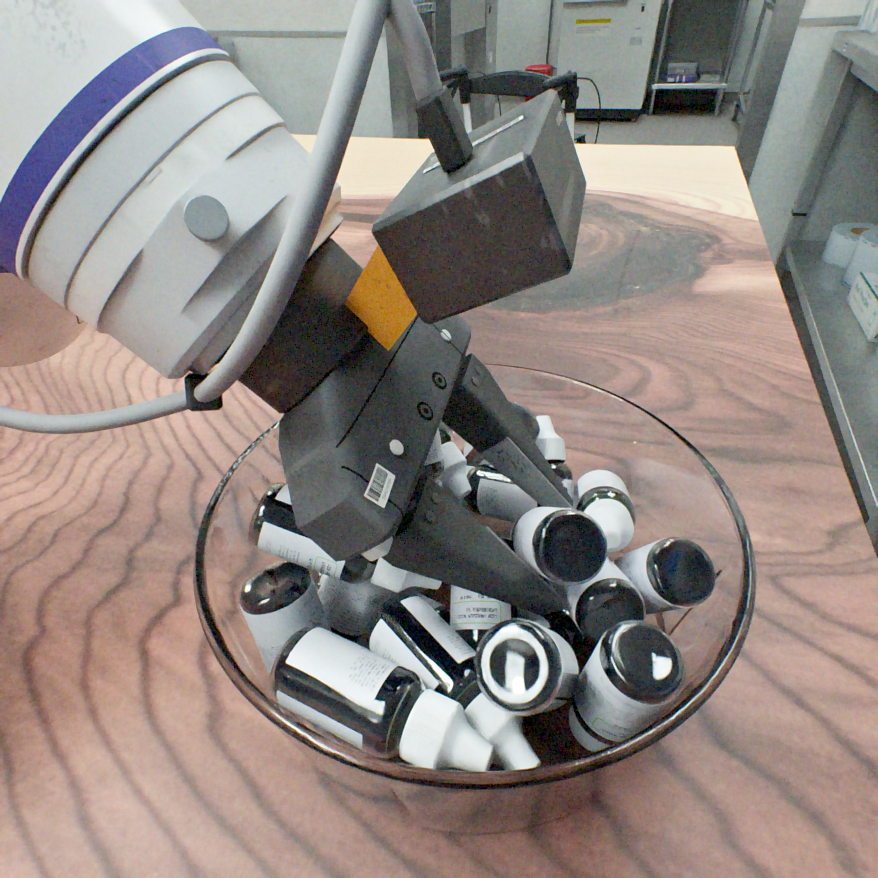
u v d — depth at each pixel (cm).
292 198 17.6
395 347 22.4
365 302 19.4
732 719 28.6
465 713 21.6
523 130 15.1
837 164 216.7
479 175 13.8
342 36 243.6
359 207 95.3
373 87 251.6
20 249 16.5
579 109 543.4
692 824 25.2
